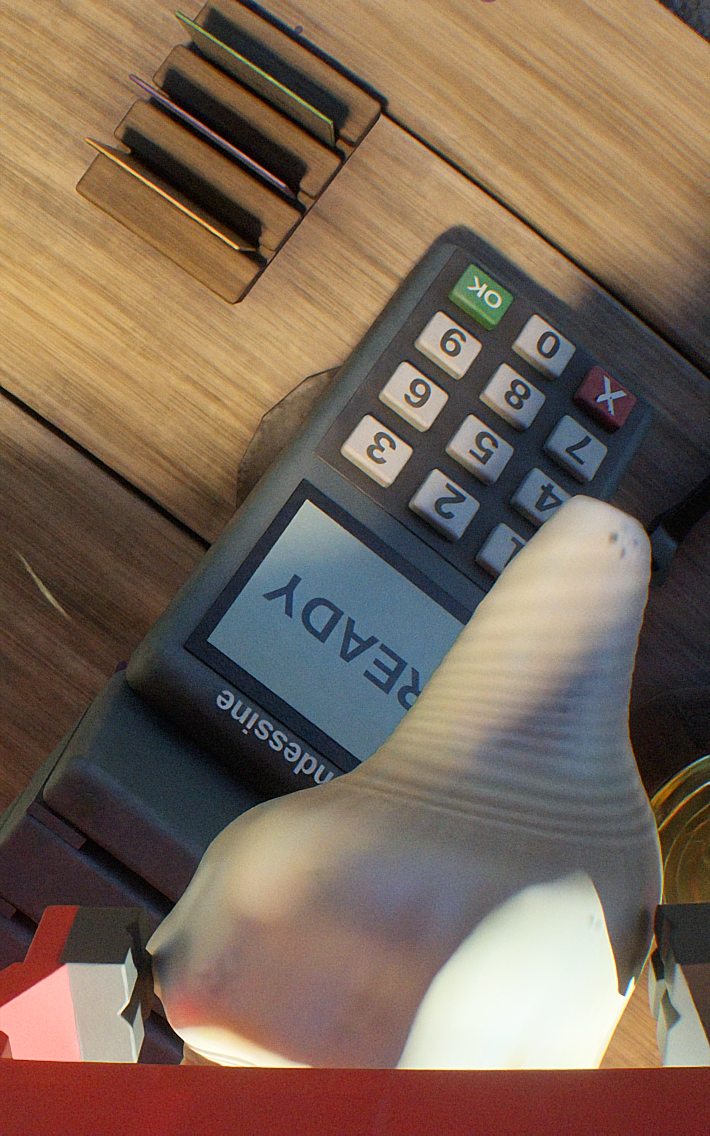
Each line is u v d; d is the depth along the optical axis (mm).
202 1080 152
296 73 416
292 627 359
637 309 442
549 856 177
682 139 419
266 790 371
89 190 443
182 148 432
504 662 189
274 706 354
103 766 325
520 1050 176
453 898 174
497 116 433
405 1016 174
